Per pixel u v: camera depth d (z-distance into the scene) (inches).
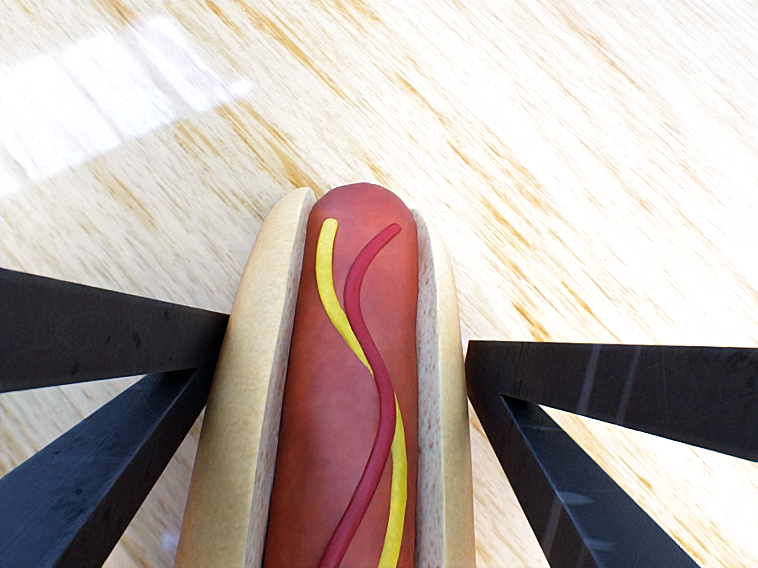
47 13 5.01
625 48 8.71
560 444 2.91
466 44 7.16
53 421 3.43
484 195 5.85
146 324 2.26
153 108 4.90
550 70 7.58
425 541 2.91
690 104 8.55
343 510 2.66
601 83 7.89
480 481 4.24
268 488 2.90
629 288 5.93
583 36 8.41
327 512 2.65
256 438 2.69
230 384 2.91
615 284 5.88
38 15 4.97
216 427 2.81
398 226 3.63
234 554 2.42
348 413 2.92
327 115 5.62
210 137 4.96
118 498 2.23
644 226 6.57
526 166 6.34
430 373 3.33
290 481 2.84
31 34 4.83
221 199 4.68
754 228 7.42
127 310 2.07
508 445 3.10
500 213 5.80
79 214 4.17
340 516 2.64
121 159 4.53
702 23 10.37
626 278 5.99
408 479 2.95
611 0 9.43
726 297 6.45
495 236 5.60
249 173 4.92
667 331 5.80
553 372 2.68
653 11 9.83
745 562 4.71
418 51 6.72
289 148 5.22
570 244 5.94
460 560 2.78
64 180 4.26
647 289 6.02
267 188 4.90
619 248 6.20
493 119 6.57
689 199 7.20
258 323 3.06
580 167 6.70
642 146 7.44
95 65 4.91
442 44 6.97
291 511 2.73
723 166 7.95
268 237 3.43
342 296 3.29
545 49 7.81
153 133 4.77
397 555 2.66
